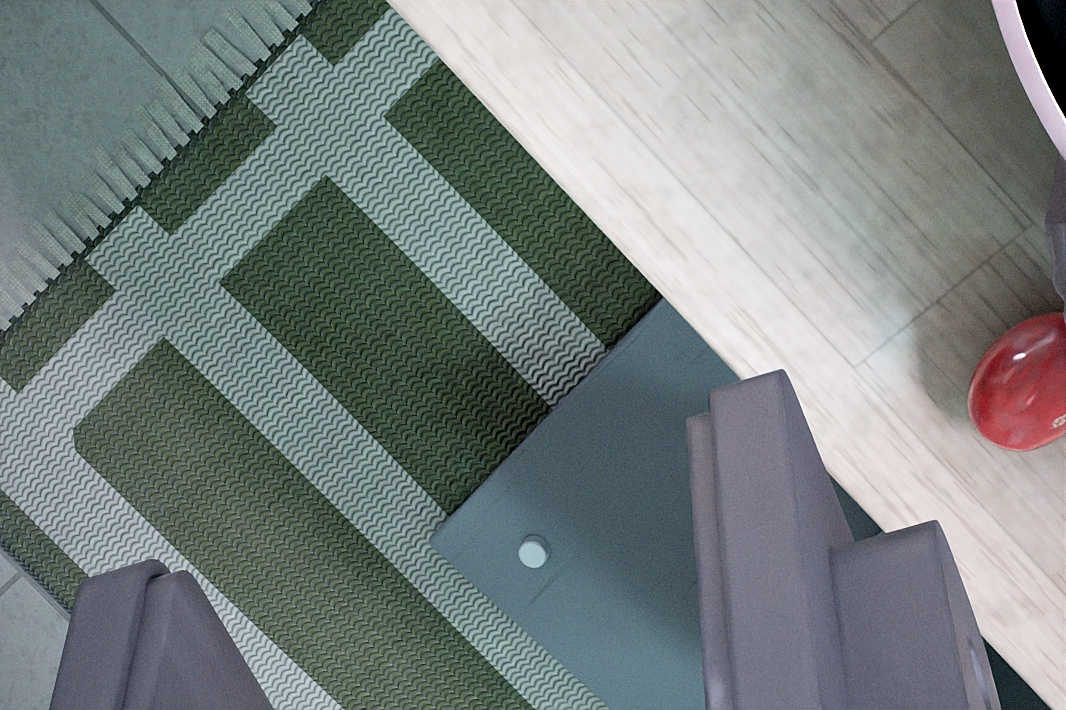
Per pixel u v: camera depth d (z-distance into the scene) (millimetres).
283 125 1461
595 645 1524
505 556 1517
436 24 439
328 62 1440
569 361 1471
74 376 1562
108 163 1503
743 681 142
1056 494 442
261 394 1533
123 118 1491
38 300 1549
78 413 1571
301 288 1499
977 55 417
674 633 1506
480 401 1496
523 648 1553
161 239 1511
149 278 1523
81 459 1583
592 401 1463
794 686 140
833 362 444
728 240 440
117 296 1534
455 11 437
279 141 1466
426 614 1561
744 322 445
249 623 1597
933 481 447
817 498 162
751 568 149
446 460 1517
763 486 154
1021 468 442
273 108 1459
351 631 1580
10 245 1544
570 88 437
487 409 1497
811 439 168
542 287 1457
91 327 1546
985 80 418
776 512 152
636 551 1492
